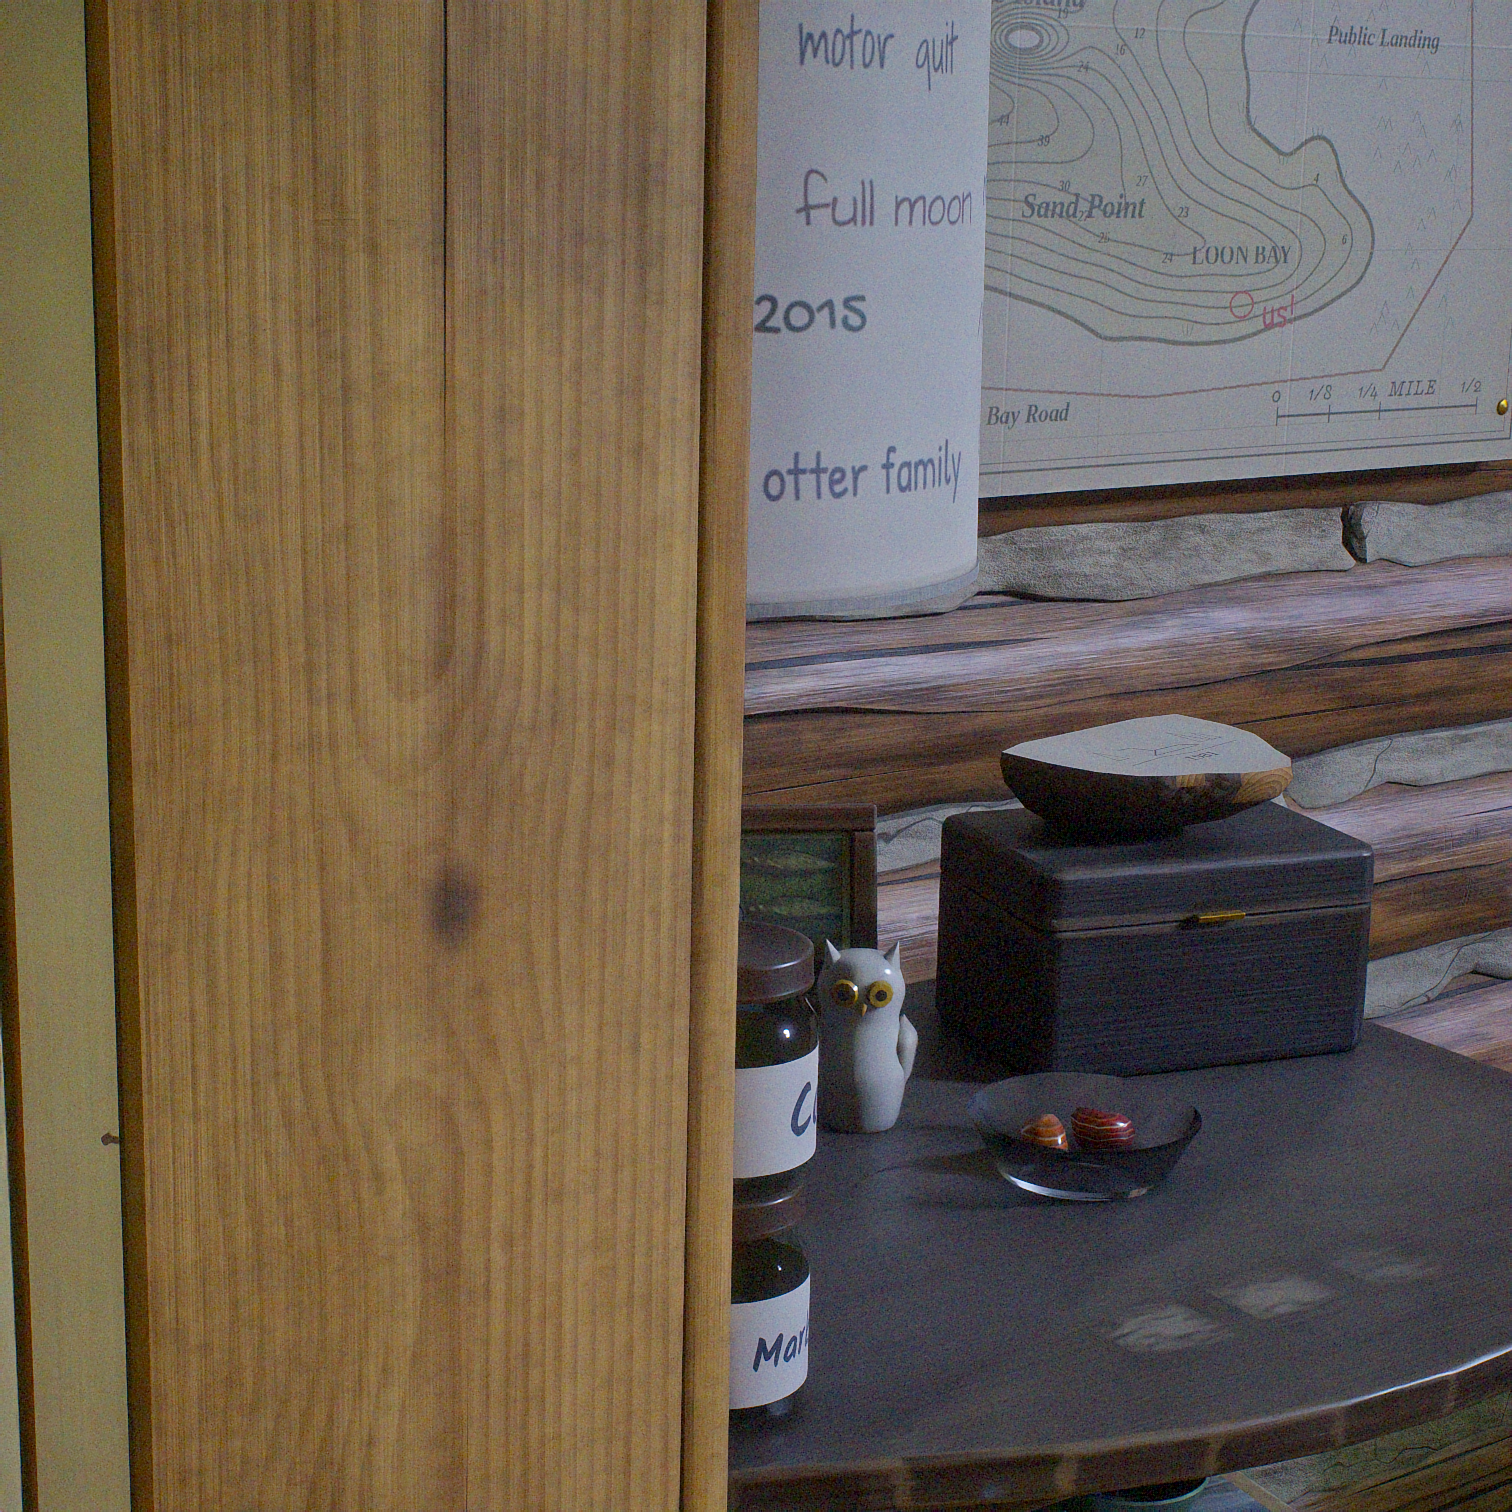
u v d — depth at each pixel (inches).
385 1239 32.50
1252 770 56.04
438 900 32.01
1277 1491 80.44
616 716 32.95
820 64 41.43
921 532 44.49
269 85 28.87
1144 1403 41.79
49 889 29.27
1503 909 80.54
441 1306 33.14
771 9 40.94
